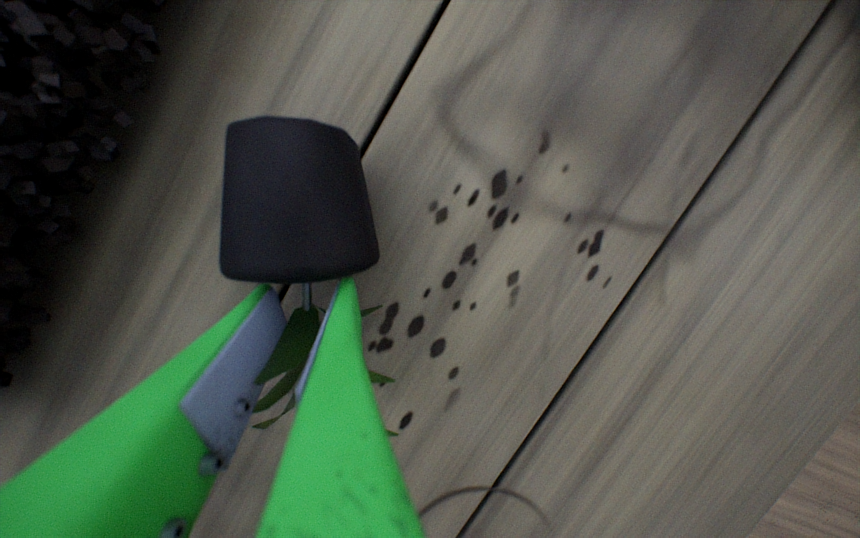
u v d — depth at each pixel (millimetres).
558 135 116
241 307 80
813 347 133
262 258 71
